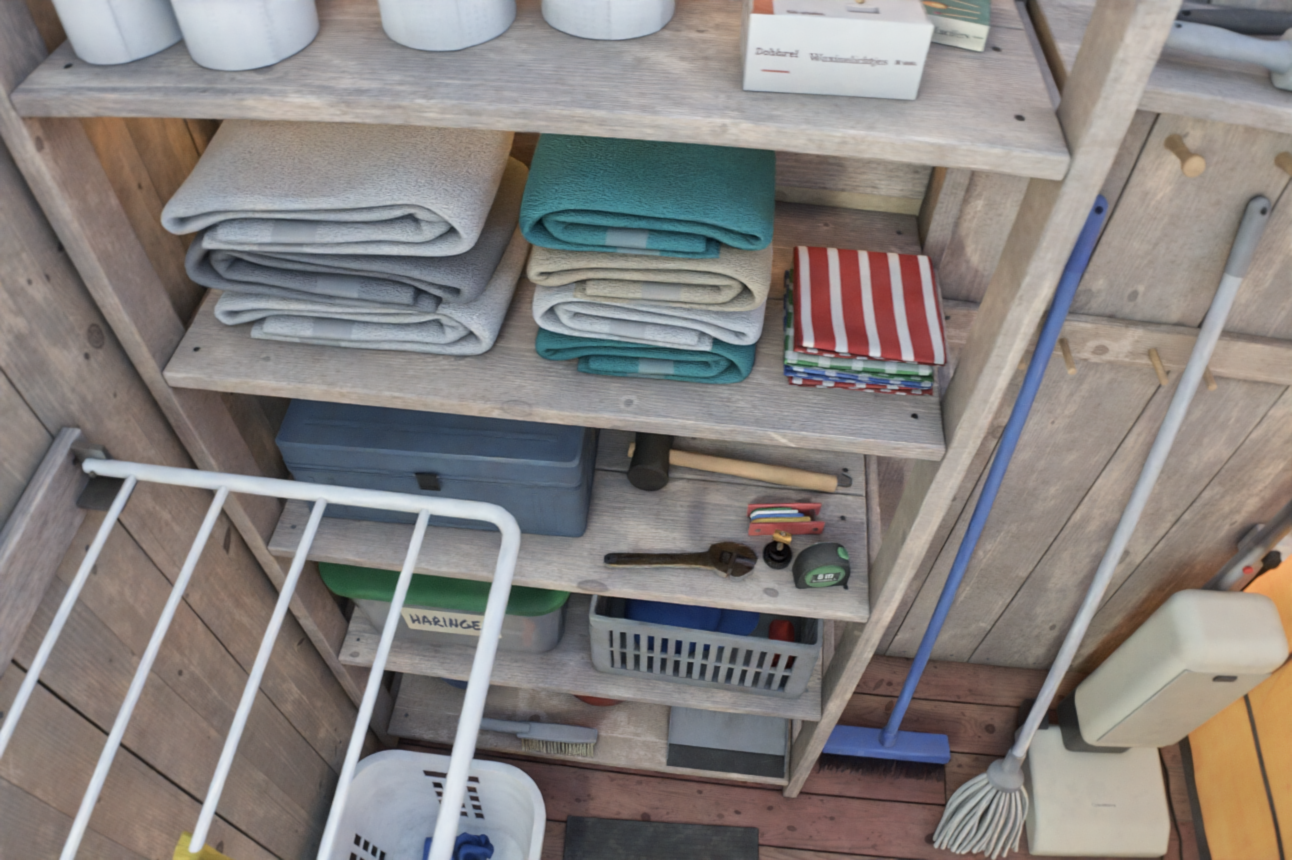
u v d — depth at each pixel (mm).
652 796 1826
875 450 886
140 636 991
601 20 672
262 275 876
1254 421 1273
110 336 890
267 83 649
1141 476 1206
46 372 798
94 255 793
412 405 915
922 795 1828
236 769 1246
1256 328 1132
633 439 1332
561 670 1500
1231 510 1453
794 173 1058
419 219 812
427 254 824
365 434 1116
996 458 1272
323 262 847
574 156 786
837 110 629
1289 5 796
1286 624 1561
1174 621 1383
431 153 818
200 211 802
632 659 1435
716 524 1244
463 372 926
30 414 782
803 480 1260
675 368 905
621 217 767
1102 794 1747
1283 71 694
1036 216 674
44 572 787
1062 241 659
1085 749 1777
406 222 817
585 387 915
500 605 734
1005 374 780
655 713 1834
